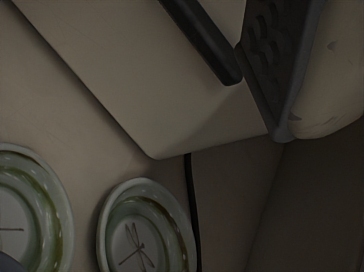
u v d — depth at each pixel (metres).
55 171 0.572
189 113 0.579
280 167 0.775
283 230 0.714
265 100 0.111
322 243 0.677
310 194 0.726
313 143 0.772
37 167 0.533
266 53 0.105
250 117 0.565
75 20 0.549
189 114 0.580
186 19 0.499
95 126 0.610
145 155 0.645
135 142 0.620
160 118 0.592
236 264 0.704
